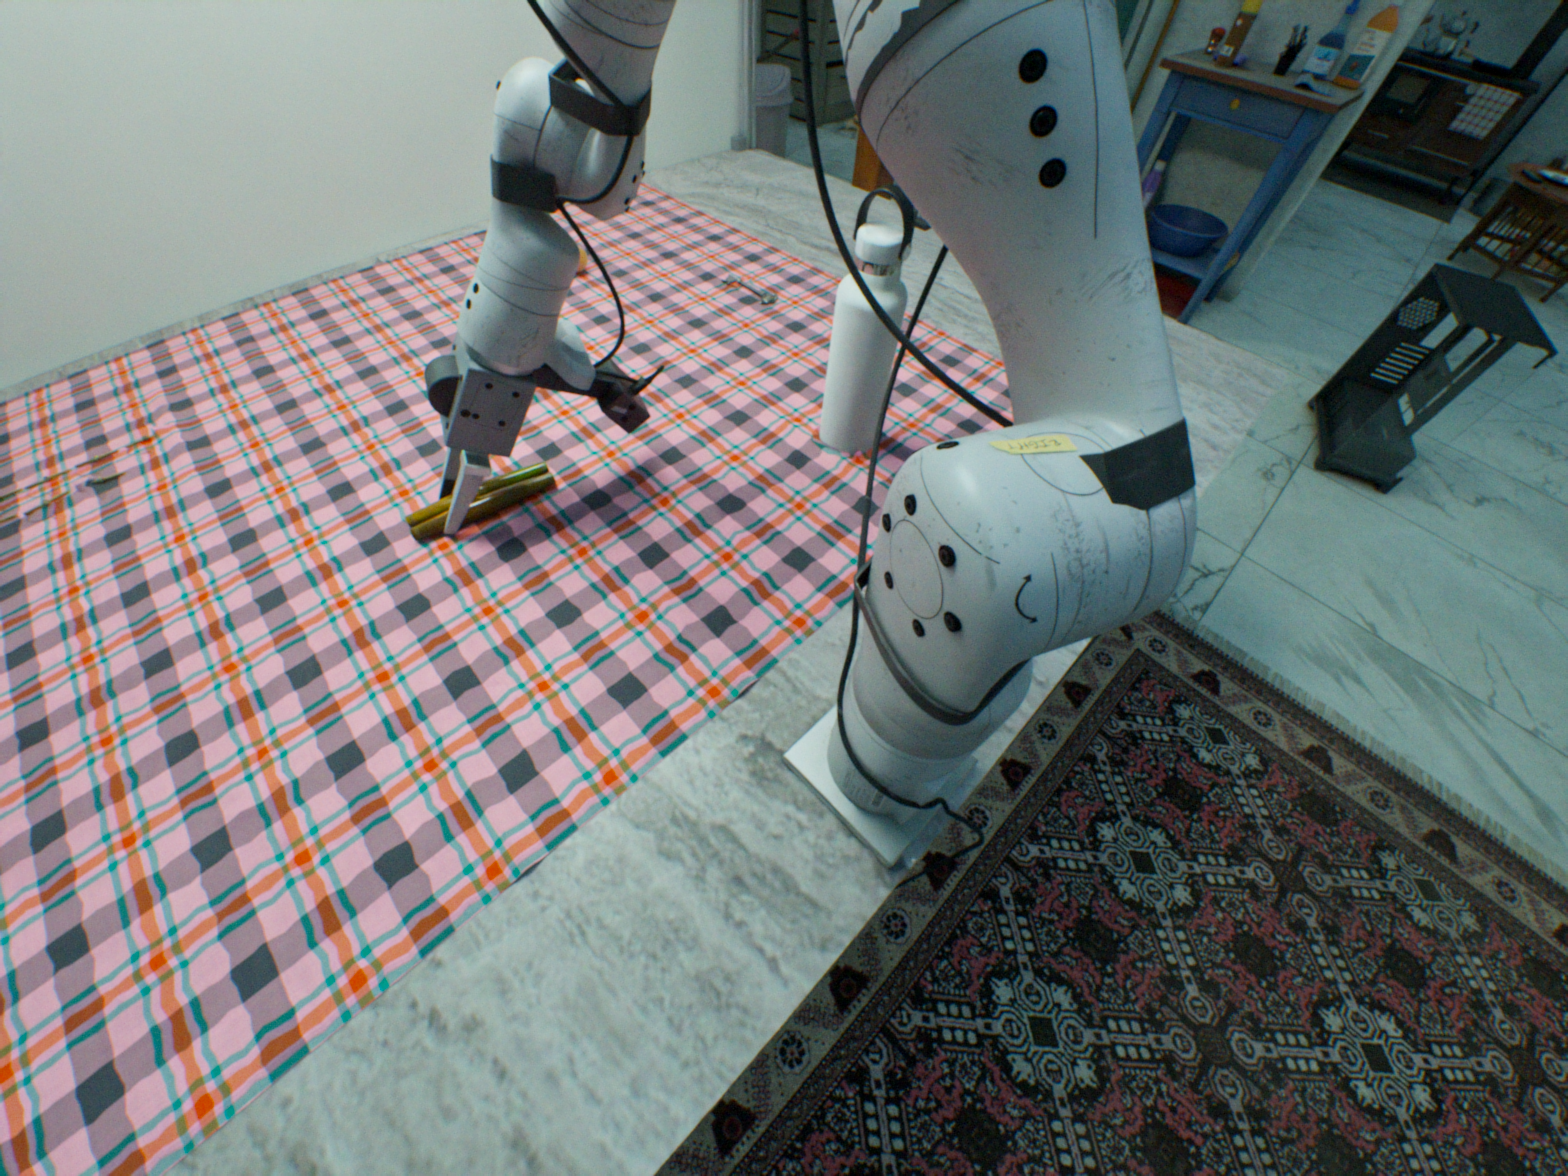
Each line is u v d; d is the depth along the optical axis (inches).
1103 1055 34.54
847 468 26.41
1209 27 78.61
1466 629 55.92
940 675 8.93
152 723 17.96
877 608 10.49
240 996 13.76
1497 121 120.81
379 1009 13.87
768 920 15.57
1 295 26.45
